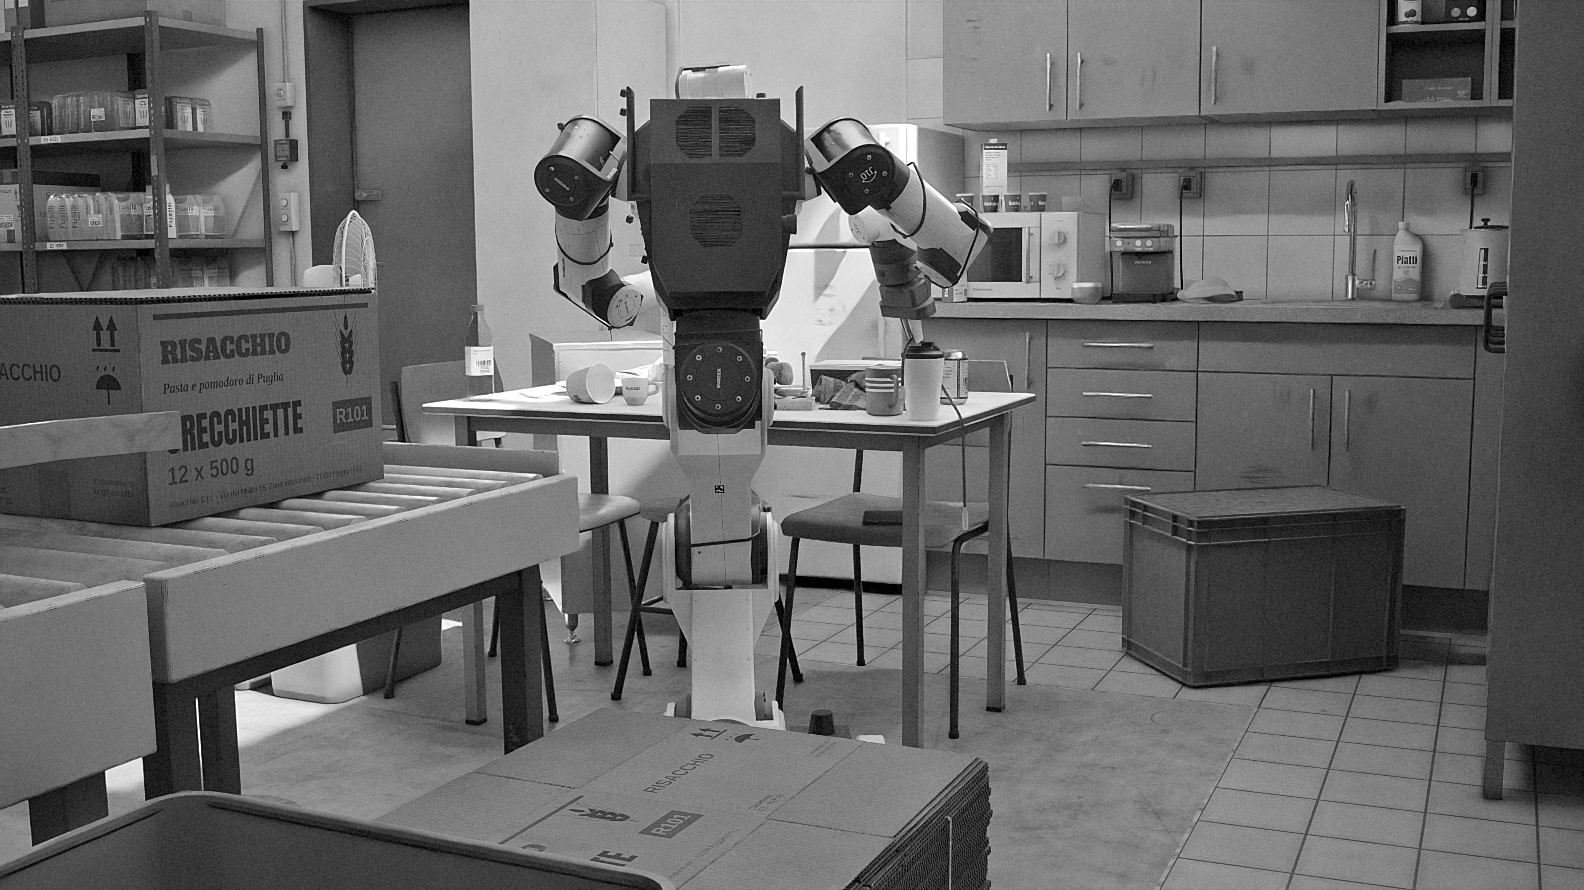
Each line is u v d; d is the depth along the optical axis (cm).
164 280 597.1
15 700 131.2
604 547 406.5
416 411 376.7
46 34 608.2
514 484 207.8
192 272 640.1
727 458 258.9
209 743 236.1
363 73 654.5
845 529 356.5
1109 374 455.5
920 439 307.0
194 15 612.6
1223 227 493.5
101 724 139.7
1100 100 471.7
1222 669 385.1
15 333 174.5
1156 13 461.7
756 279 238.8
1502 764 302.1
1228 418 443.0
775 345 496.1
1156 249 457.9
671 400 246.8
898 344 479.2
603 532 405.7
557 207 250.2
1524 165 287.6
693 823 165.2
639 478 432.8
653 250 237.3
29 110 637.4
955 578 347.9
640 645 400.1
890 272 294.5
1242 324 438.3
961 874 179.9
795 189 247.2
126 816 127.1
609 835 161.9
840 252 483.3
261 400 183.8
